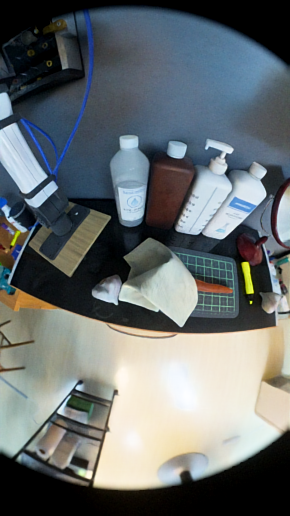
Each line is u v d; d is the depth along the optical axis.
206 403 0.582
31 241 0.345
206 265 0.301
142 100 0.155
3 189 0.432
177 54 0.067
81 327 1.024
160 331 0.243
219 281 0.278
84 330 1.011
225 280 0.278
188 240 0.340
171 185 0.222
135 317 0.256
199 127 0.178
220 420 0.438
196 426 0.456
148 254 0.312
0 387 0.567
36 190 0.181
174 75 0.101
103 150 0.274
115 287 0.241
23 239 0.548
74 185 0.400
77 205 0.390
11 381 0.645
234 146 0.183
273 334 0.782
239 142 0.170
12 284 0.288
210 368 0.767
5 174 0.348
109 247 0.337
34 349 0.878
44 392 0.657
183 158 0.190
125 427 0.519
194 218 0.286
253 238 0.316
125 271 0.306
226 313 0.239
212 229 0.308
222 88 0.094
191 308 0.245
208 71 0.077
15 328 0.960
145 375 0.803
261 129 0.122
